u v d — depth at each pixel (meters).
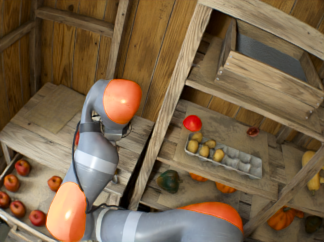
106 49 1.228
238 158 0.984
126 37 1.164
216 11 0.991
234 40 0.717
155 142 0.895
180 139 1.027
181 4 1.007
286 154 1.132
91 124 0.787
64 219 0.681
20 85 1.311
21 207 0.994
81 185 0.728
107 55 1.249
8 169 1.119
